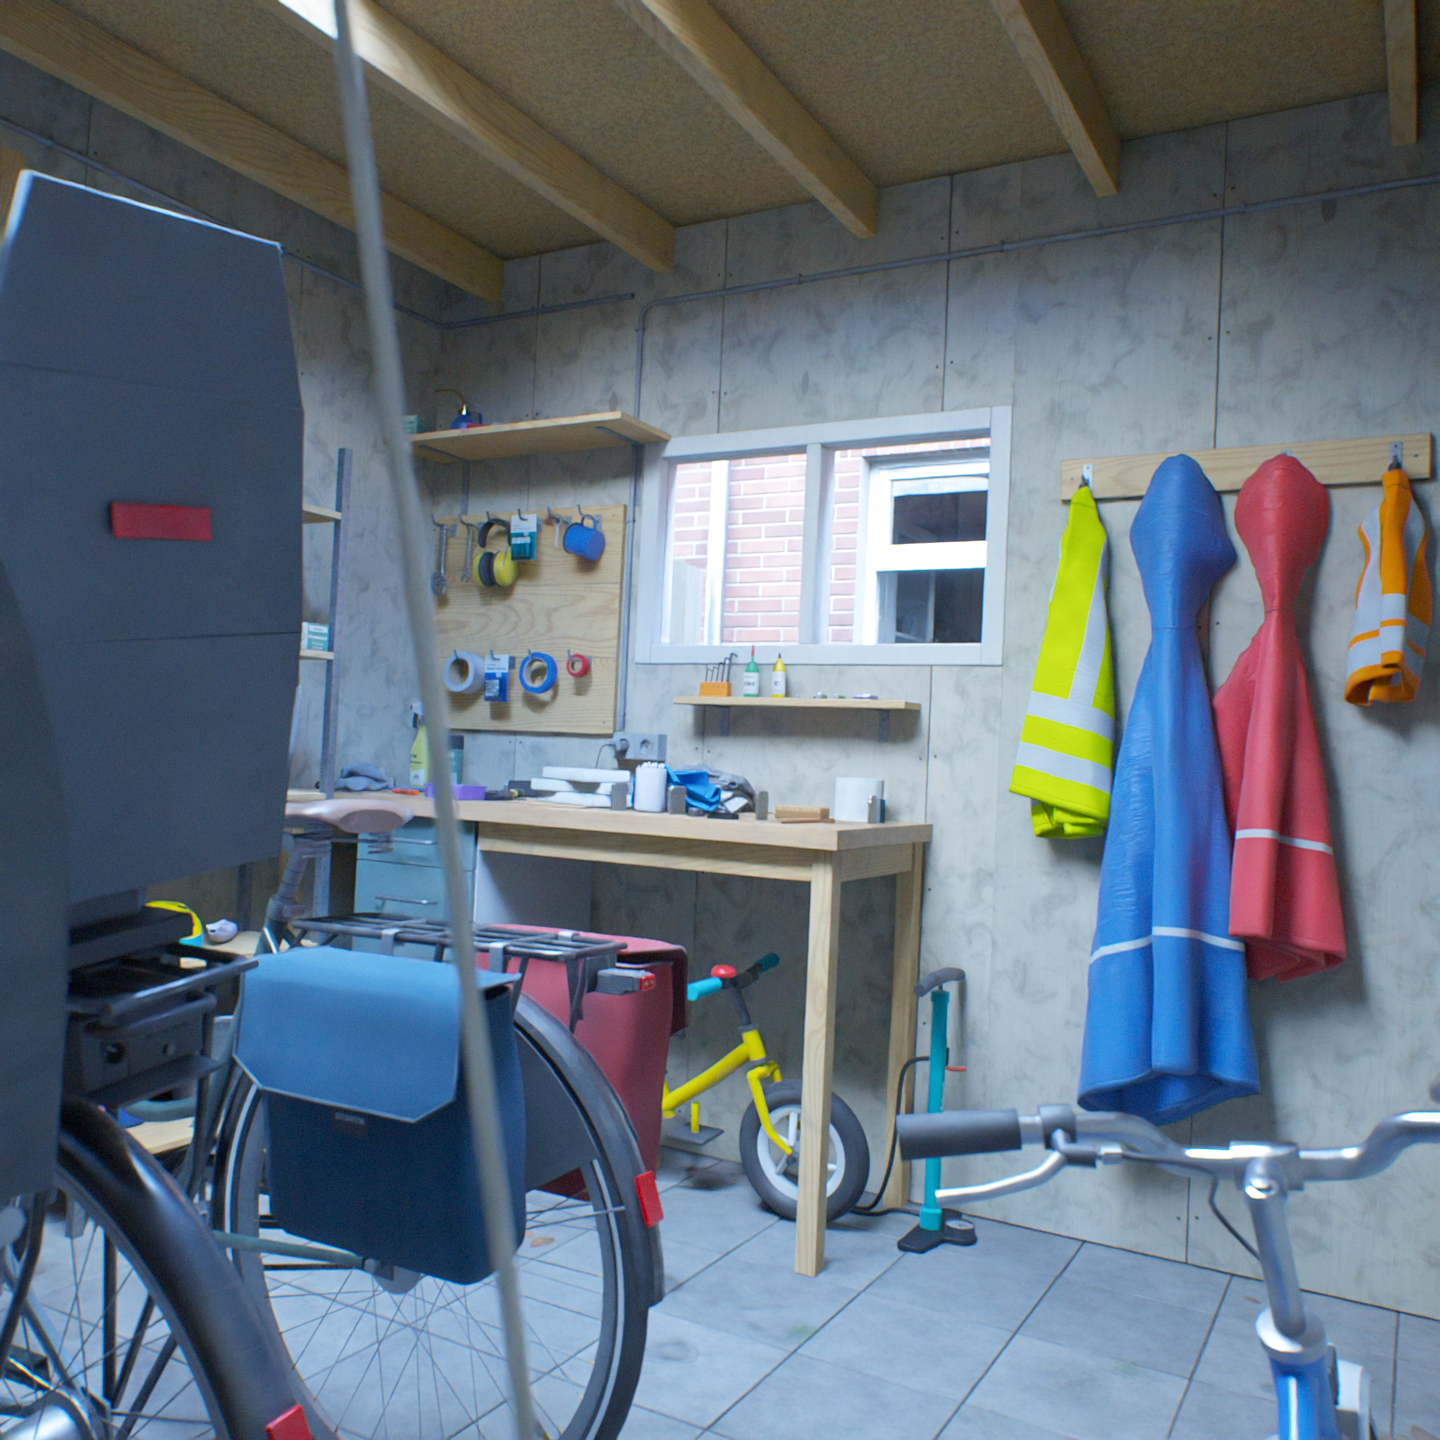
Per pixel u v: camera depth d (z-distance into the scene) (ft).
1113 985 8.295
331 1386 6.466
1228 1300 8.058
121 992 3.287
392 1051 4.402
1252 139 8.753
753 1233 8.818
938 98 8.719
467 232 11.364
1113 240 9.188
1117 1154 2.955
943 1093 8.986
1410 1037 8.026
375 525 11.644
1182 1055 7.890
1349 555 8.331
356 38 7.768
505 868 9.989
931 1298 7.877
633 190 10.361
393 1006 4.420
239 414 3.169
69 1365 3.713
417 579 1.152
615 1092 4.986
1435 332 8.149
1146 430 9.008
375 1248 4.570
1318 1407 2.825
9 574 2.749
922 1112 9.572
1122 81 8.398
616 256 11.351
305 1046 4.605
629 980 4.767
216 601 3.236
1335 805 8.300
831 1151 9.918
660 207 10.659
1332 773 8.317
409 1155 4.433
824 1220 8.213
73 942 3.225
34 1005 2.060
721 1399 6.516
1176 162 8.996
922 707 9.729
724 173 9.985
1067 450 9.277
